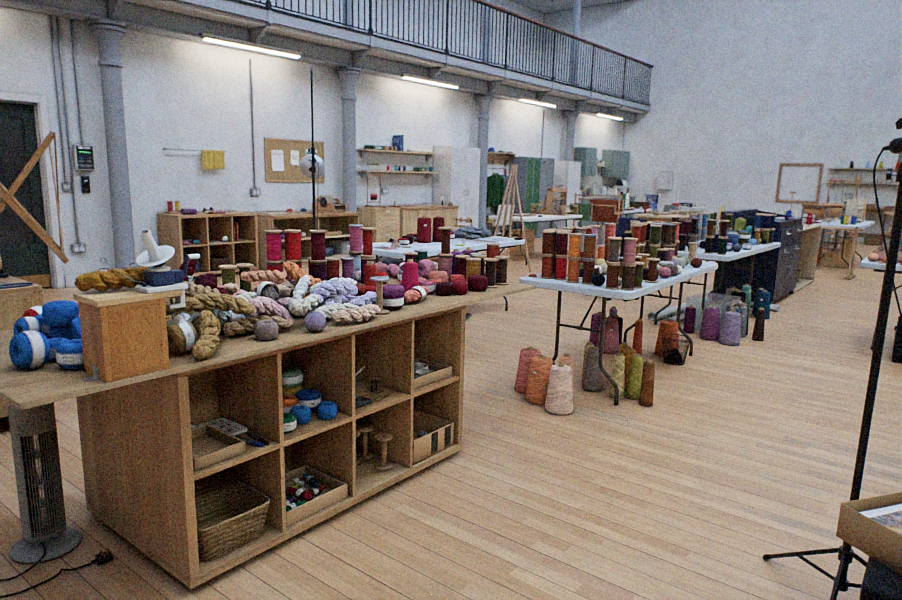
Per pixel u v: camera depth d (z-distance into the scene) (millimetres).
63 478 2885
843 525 1921
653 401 4054
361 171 10617
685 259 4778
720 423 3711
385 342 2909
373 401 2759
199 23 7895
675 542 2483
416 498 2776
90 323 1757
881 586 1709
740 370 4759
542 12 19443
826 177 15521
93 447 2444
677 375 4604
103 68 7177
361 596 2126
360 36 9409
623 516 2665
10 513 2585
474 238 6600
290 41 8950
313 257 3077
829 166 15451
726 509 2741
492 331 5786
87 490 2542
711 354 5180
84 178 7393
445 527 2553
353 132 10087
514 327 5958
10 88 6737
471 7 16817
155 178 8067
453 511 2675
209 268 8250
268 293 2466
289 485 2687
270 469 2372
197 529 2143
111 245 7761
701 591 2190
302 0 12726
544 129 15120
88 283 1772
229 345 2146
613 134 18014
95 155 7479
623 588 2197
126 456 2270
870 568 1788
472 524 2579
